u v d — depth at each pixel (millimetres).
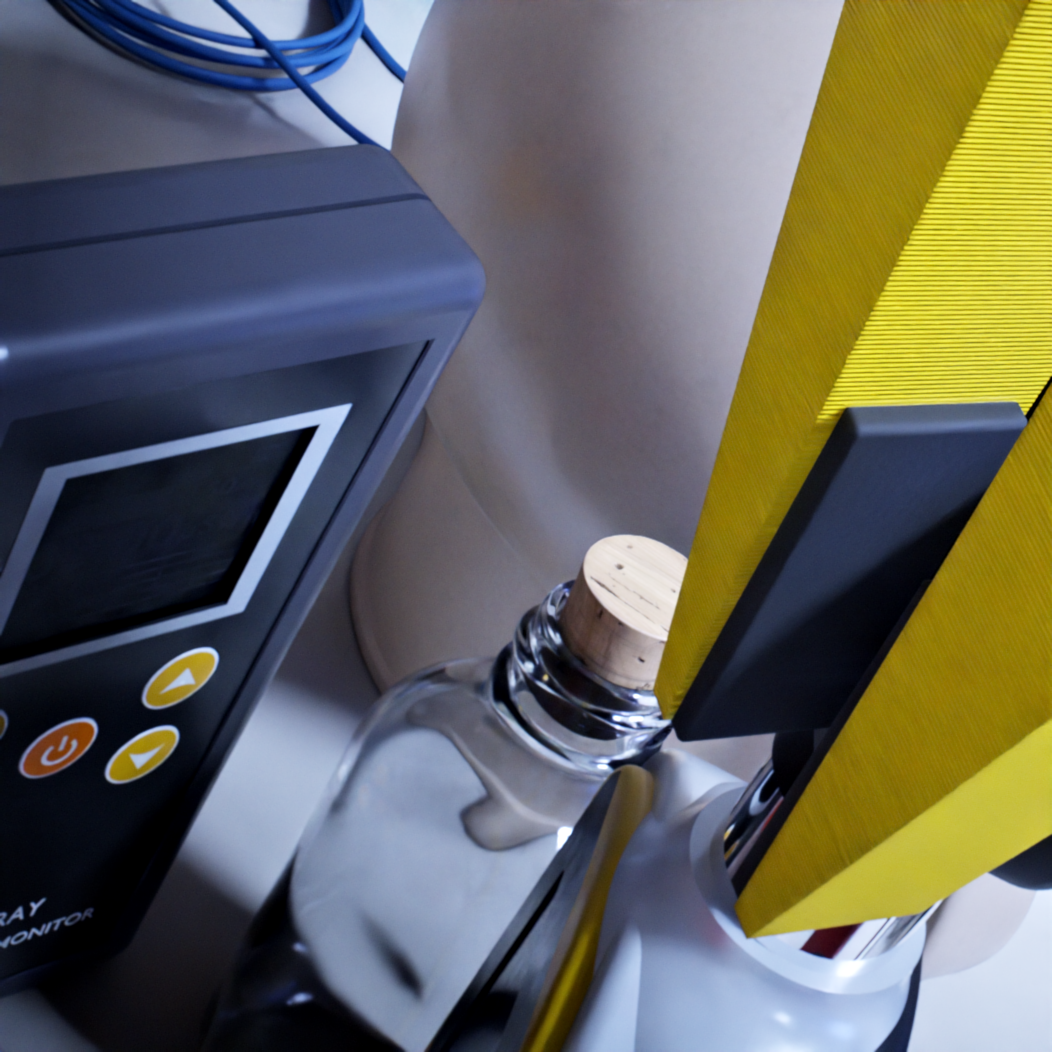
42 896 263
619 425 289
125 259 206
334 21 508
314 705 349
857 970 180
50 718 235
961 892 324
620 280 284
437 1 324
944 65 123
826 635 150
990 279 131
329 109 462
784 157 277
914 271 128
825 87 134
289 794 332
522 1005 188
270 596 250
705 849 183
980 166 124
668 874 183
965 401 139
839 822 134
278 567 246
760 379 141
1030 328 136
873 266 129
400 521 364
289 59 468
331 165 233
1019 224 129
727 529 146
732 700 152
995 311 134
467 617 346
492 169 295
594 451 293
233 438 222
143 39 456
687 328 281
